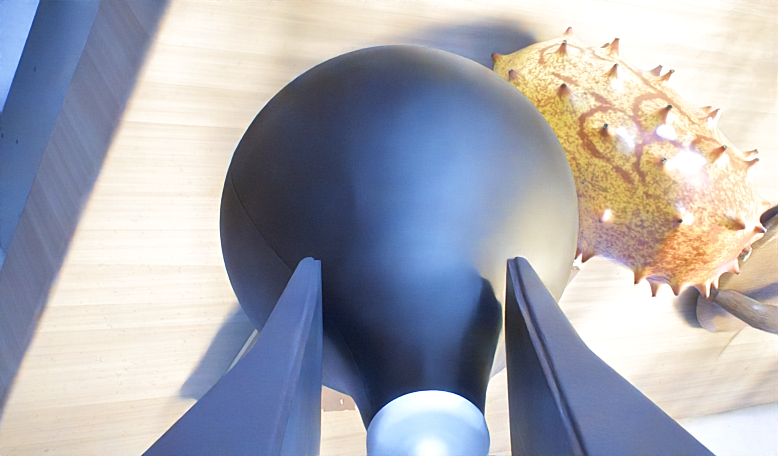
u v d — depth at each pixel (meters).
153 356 0.496
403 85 0.189
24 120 0.552
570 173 0.202
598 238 0.429
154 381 0.509
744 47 0.552
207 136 0.420
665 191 0.411
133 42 0.385
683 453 0.129
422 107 0.186
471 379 0.168
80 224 0.421
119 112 0.394
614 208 0.416
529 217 0.187
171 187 0.429
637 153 0.414
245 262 0.194
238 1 0.383
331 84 0.192
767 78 0.583
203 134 0.418
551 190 0.193
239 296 0.203
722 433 0.921
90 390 0.492
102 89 0.402
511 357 0.171
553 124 0.425
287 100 0.196
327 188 0.182
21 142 0.554
